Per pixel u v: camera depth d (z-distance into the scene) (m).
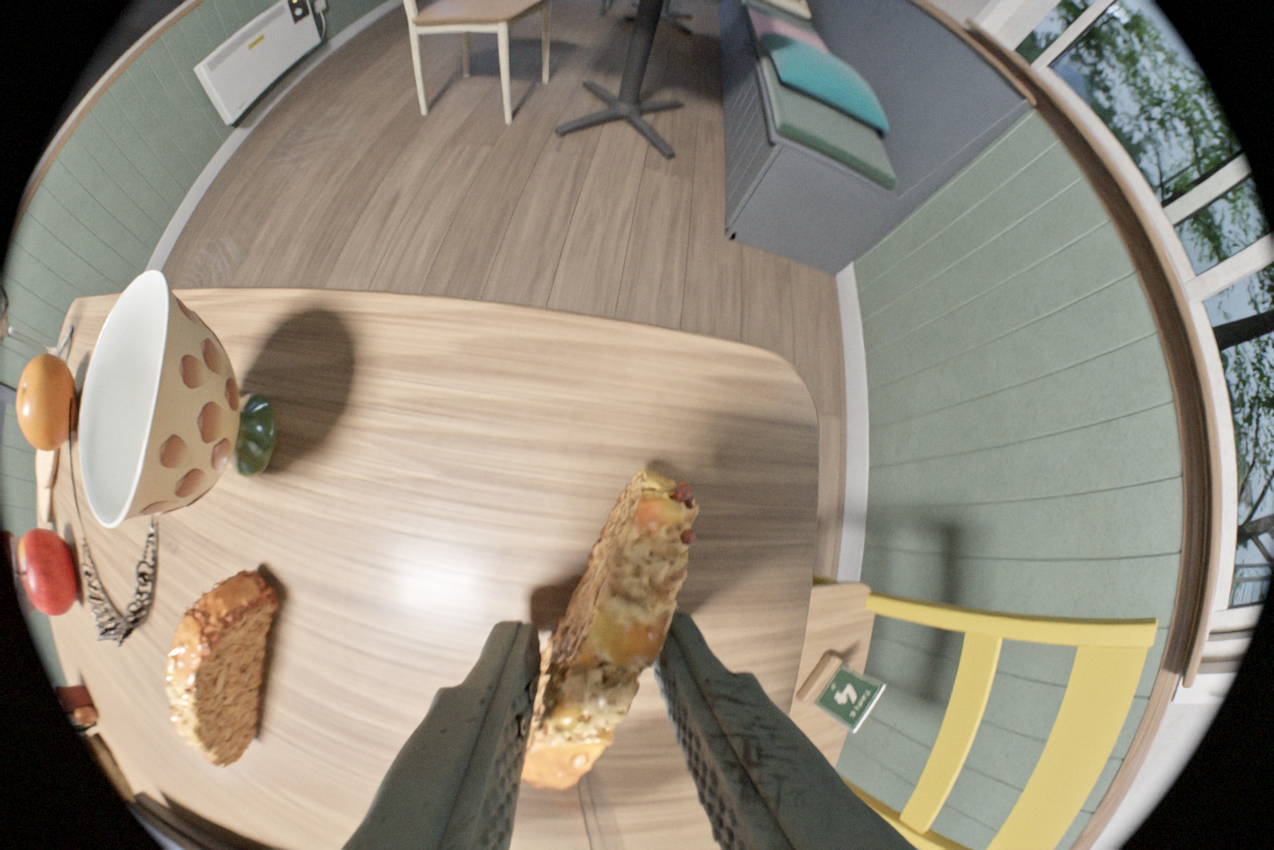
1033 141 0.341
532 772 0.055
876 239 0.925
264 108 0.828
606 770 0.088
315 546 0.088
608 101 1.132
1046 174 0.337
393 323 0.111
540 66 1.182
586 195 1.028
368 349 0.107
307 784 0.053
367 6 1.014
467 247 0.913
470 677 0.053
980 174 0.521
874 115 0.695
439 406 0.108
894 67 0.671
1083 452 0.311
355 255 0.838
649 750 0.093
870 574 0.786
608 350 0.124
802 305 1.090
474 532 0.102
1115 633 0.089
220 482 0.080
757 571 0.116
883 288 0.915
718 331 1.000
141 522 0.056
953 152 0.544
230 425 0.061
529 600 0.101
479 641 0.094
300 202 0.828
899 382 0.828
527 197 0.988
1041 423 0.410
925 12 0.463
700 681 0.054
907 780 0.381
